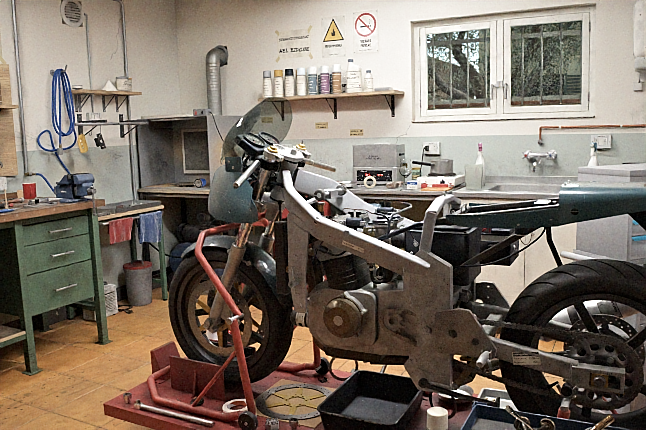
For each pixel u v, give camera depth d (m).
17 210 3.116
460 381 1.979
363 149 4.058
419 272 1.857
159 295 4.742
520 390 1.842
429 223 1.835
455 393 1.835
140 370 3.225
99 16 4.325
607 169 2.238
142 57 4.732
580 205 1.637
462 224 1.803
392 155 3.966
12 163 3.725
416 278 1.873
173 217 5.137
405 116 4.227
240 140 2.183
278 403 2.331
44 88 3.942
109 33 4.418
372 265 2.182
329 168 2.499
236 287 2.496
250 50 4.749
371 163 4.045
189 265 2.441
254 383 2.545
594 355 1.706
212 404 2.354
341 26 4.356
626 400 1.676
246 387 2.112
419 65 4.199
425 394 2.385
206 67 4.789
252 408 2.128
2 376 3.169
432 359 1.885
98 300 3.616
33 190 3.722
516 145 3.899
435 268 1.835
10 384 3.062
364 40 4.288
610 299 1.696
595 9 3.626
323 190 2.077
